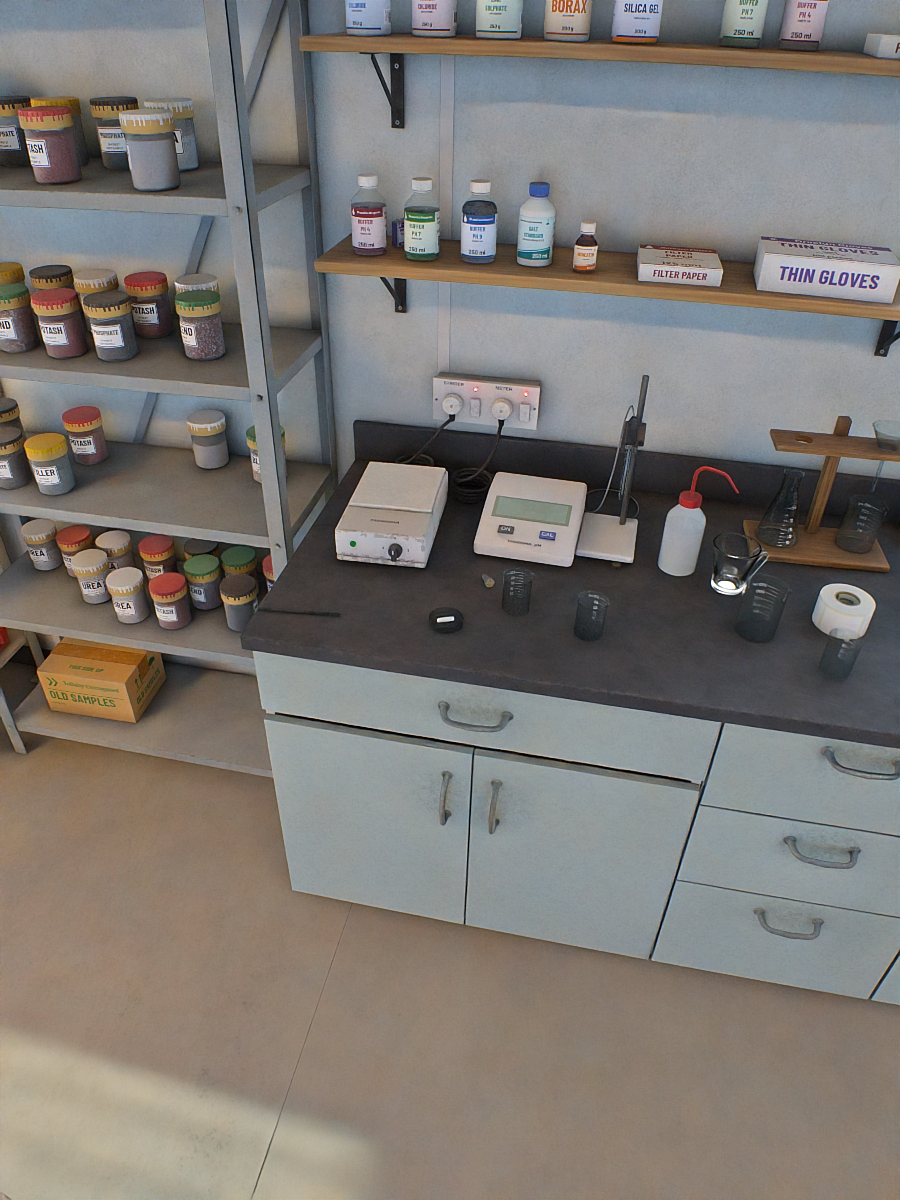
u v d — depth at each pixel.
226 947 1.857
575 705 1.362
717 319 1.586
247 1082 1.623
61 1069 1.631
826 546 1.614
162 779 2.249
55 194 1.359
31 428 2.074
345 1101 1.599
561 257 1.502
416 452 1.861
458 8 1.376
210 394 1.522
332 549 1.601
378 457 1.889
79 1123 1.552
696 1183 1.490
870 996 1.673
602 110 1.422
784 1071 1.654
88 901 1.942
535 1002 1.768
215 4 1.146
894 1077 1.642
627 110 1.414
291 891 1.978
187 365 1.583
